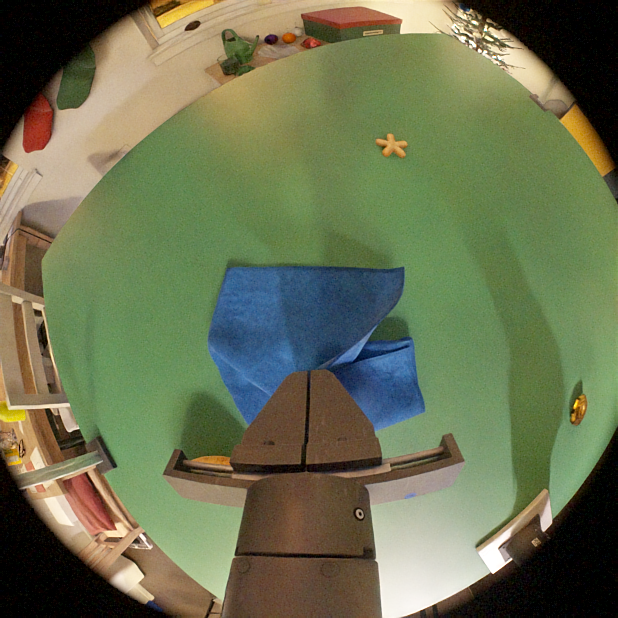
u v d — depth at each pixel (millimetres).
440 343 253
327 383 164
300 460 102
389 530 221
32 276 968
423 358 253
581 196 242
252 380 255
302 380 170
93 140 708
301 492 77
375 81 320
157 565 927
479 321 250
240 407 262
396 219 278
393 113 304
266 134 320
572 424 191
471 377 242
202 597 841
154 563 932
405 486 91
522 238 254
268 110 329
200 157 328
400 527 220
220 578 224
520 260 251
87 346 308
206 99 358
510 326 243
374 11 549
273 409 146
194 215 311
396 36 352
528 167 266
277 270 283
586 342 214
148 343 293
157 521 253
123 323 303
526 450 210
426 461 106
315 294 274
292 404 149
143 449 273
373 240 278
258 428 132
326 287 274
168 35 500
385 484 89
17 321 521
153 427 276
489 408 232
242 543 61
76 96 416
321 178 297
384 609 177
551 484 183
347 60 339
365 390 225
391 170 289
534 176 262
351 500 77
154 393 282
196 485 97
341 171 296
